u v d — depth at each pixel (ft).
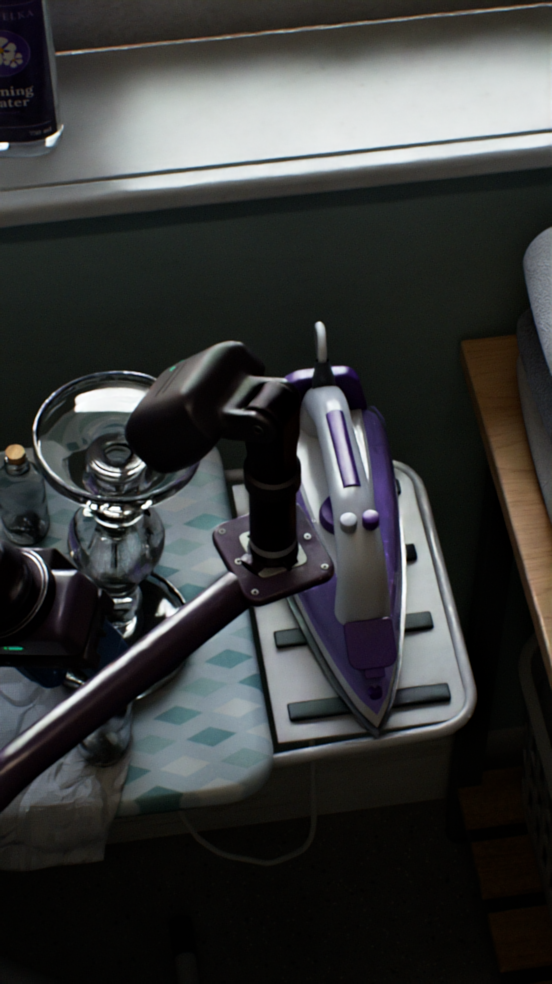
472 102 5.980
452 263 6.271
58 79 6.043
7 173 5.804
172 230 5.990
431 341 6.527
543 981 7.671
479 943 8.246
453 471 7.050
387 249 6.183
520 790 8.159
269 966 8.187
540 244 5.857
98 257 6.028
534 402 6.122
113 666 4.088
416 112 5.955
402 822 8.576
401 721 5.512
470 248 6.233
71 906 8.347
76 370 6.382
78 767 5.324
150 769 5.328
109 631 4.953
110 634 4.957
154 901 8.360
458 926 8.291
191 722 5.413
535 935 7.782
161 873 8.436
